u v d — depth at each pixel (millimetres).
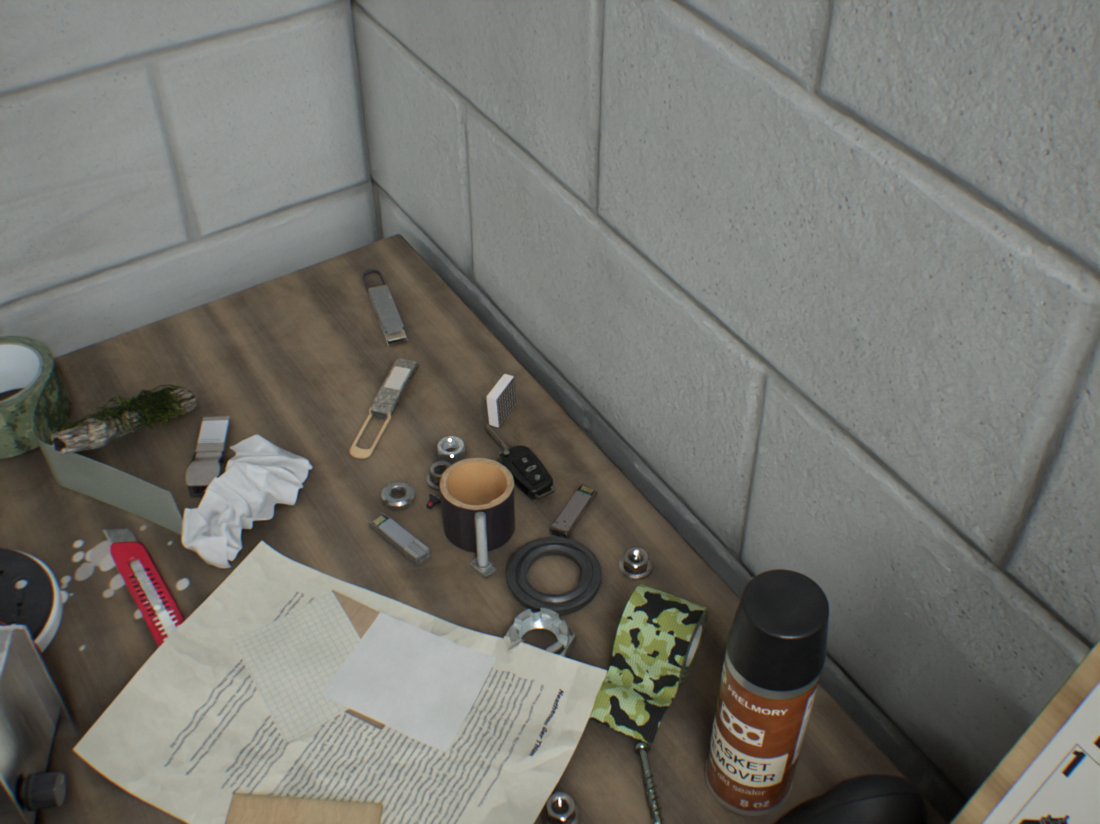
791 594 704
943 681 793
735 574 978
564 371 1104
